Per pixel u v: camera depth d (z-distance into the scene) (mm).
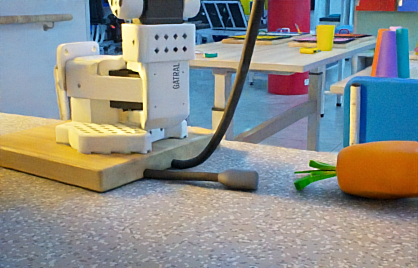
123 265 309
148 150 469
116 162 438
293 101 5741
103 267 307
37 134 527
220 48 2458
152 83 443
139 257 319
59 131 488
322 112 4962
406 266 309
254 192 426
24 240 341
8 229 357
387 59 1826
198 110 5272
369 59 4426
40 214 382
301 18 5955
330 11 9796
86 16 3664
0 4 3044
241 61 383
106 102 495
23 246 333
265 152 537
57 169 445
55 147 481
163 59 441
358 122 1303
